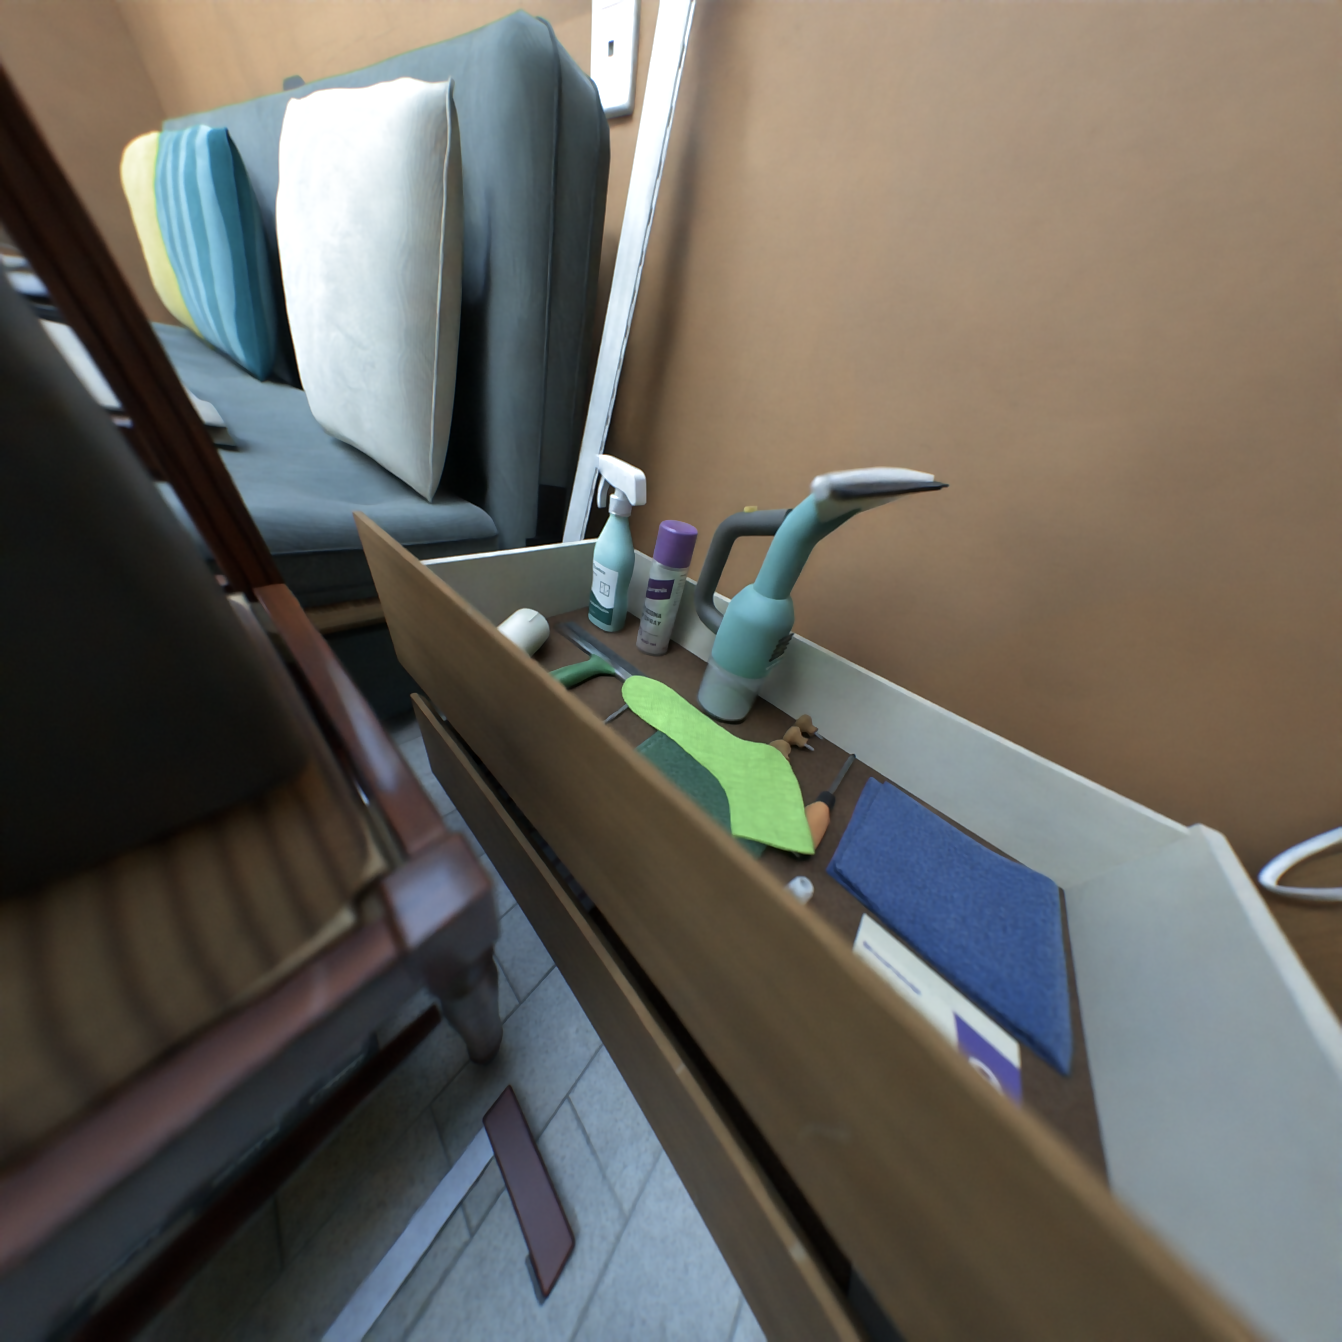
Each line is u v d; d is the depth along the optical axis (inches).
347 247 19.40
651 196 19.38
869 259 17.05
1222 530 13.79
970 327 15.74
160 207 38.49
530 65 17.25
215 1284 13.51
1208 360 13.04
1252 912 10.99
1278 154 11.81
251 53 46.10
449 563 18.37
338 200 19.07
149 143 42.43
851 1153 7.51
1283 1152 8.43
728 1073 10.03
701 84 19.31
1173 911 12.32
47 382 3.92
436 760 24.52
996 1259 5.98
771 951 7.04
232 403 35.60
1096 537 15.38
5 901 5.64
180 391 11.17
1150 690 15.90
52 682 4.70
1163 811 16.94
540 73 17.40
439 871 7.62
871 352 17.84
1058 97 13.46
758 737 19.58
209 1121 5.51
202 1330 13.07
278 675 10.59
